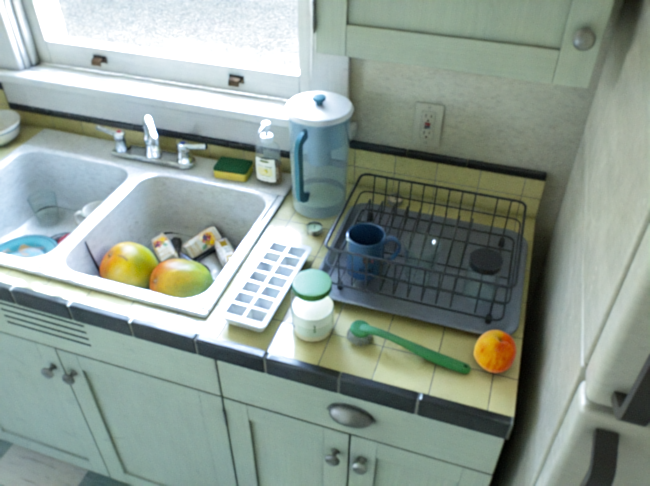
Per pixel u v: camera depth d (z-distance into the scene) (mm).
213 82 1674
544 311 1315
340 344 1215
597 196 967
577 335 888
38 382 1638
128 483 1846
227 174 1635
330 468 1402
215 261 1678
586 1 921
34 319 1422
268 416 1351
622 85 951
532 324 1488
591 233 950
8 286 1341
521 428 1280
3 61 1781
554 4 946
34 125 1912
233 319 1224
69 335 1415
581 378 829
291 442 1403
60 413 1714
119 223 1590
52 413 1732
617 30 1120
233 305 1264
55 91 1790
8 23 1705
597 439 766
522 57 1004
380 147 1551
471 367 1169
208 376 1329
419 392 1124
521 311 1283
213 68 1646
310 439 1368
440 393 1123
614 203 825
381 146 1552
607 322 720
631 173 760
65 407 1661
